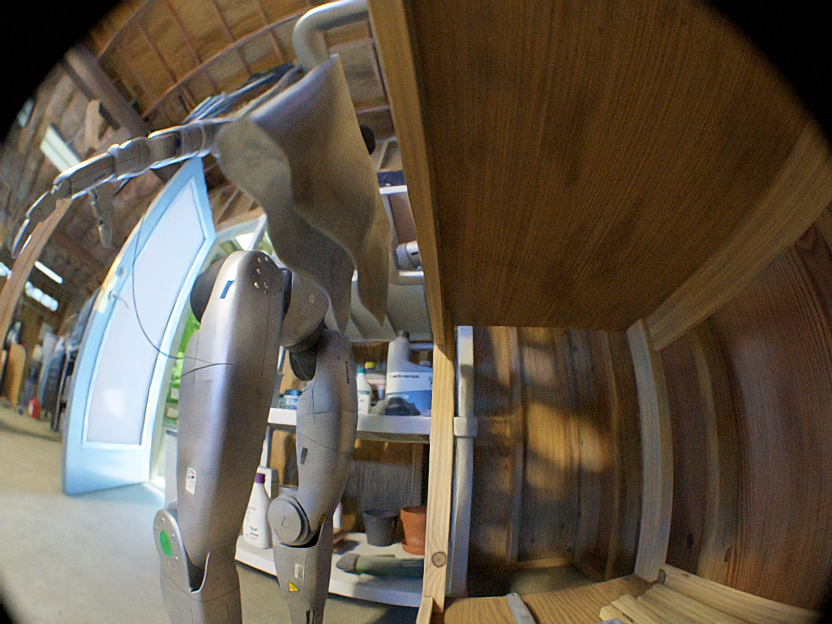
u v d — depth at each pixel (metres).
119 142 0.763
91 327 0.614
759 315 0.221
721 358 0.338
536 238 0.313
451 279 0.422
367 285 0.213
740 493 0.238
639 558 0.350
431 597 0.355
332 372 0.436
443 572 0.370
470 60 0.113
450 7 0.066
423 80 0.136
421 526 0.785
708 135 0.083
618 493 0.644
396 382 0.795
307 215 0.119
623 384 0.740
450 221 0.304
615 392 0.738
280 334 0.284
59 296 2.699
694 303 0.294
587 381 1.020
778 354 0.178
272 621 0.423
